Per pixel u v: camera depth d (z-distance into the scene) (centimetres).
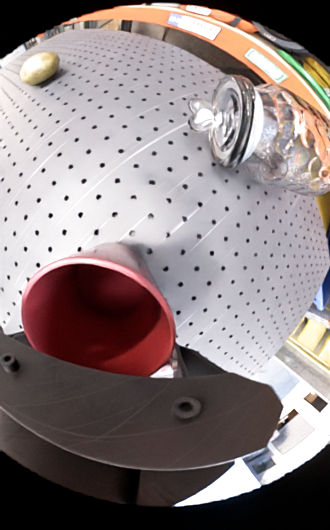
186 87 13.4
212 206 16.5
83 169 13.3
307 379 51.2
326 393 27.4
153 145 14.3
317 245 22.6
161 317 9.2
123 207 14.8
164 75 12.4
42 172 12.5
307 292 23.7
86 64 9.2
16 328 13.7
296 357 77.2
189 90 13.6
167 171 15.0
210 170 15.9
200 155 15.4
